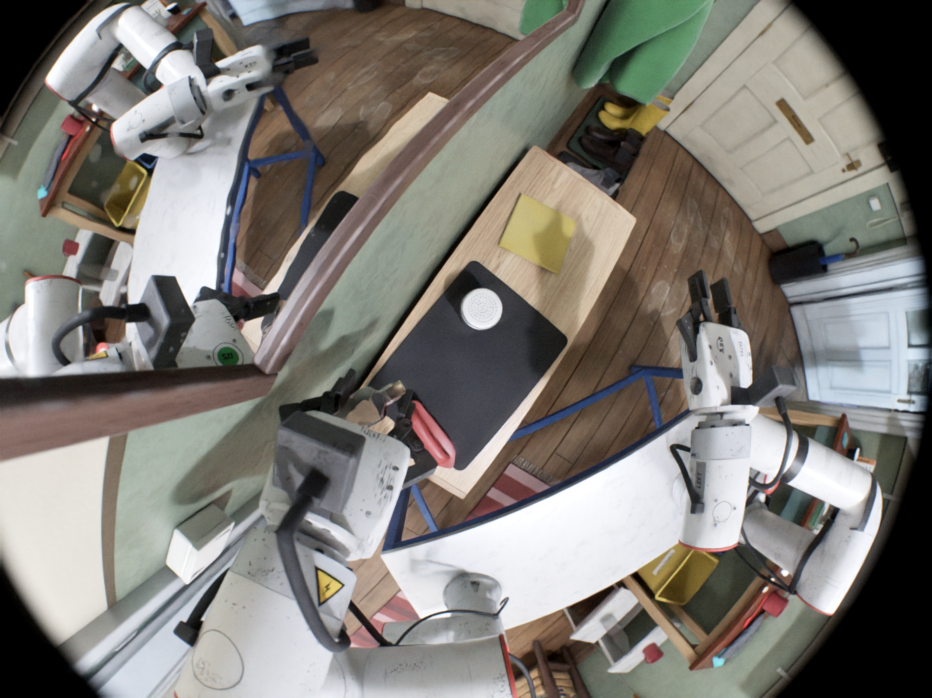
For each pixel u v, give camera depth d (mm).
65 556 52
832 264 831
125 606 105
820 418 566
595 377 1325
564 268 672
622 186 1353
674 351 1329
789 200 946
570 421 1319
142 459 123
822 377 1129
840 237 699
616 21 301
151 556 156
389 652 154
